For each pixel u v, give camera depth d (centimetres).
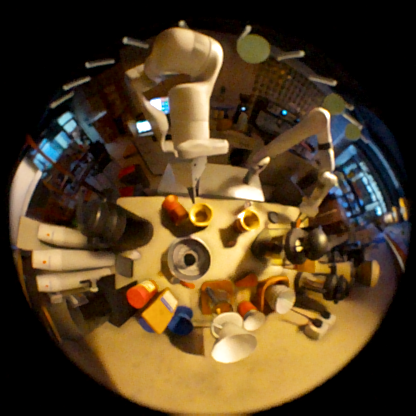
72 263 11.4
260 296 32.8
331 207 32.7
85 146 99.6
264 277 40.3
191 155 11.0
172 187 71.4
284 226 51.6
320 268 34.7
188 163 13.9
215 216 49.5
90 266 19.7
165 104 59.0
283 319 23.5
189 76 85.7
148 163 125.8
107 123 151.7
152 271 36.9
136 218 31.3
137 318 23.5
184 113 8.6
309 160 105.6
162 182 72.4
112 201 22.1
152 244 41.4
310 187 157.6
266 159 50.0
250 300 35.6
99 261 24.7
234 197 74.1
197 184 26.9
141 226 33.3
